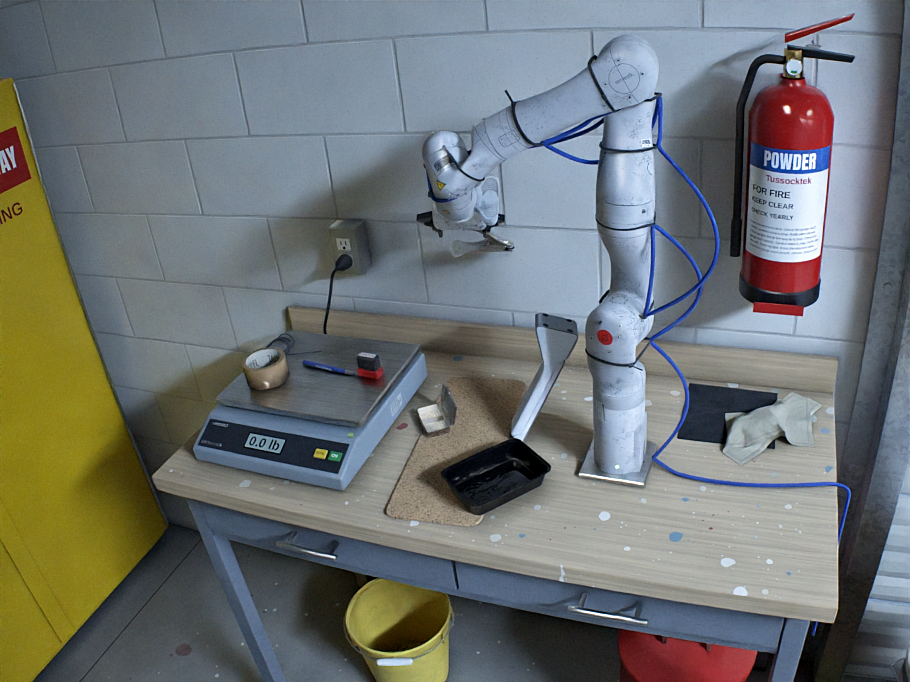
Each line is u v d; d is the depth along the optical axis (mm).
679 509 1304
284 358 1615
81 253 2179
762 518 1258
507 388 1678
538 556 1247
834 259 1423
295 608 2330
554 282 1671
